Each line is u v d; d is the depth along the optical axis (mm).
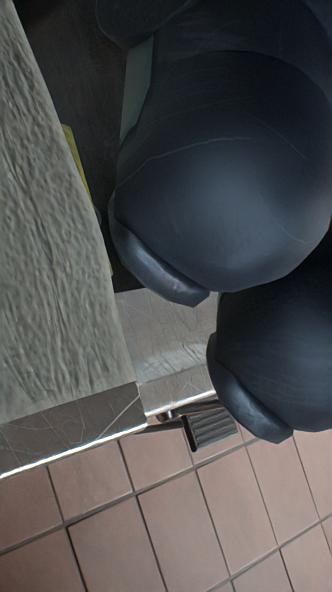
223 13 82
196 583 2138
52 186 436
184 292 82
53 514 1878
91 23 1099
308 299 86
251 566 2311
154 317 793
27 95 444
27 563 1796
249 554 2313
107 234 1107
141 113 81
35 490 1862
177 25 82
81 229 442
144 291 792
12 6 460
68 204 440
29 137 436
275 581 2361
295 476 2559
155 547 2072
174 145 77
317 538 2554
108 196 1103
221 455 2346
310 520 2553
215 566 2204
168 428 1999
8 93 435
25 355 401
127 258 80
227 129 76
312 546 2525
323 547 2563
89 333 435
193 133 76
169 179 77
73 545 1896
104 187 1105
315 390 87
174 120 77
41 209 426
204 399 1875
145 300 790
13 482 1827
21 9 1115
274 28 81
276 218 76
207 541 2208
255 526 2363
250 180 75
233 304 90
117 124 1094
